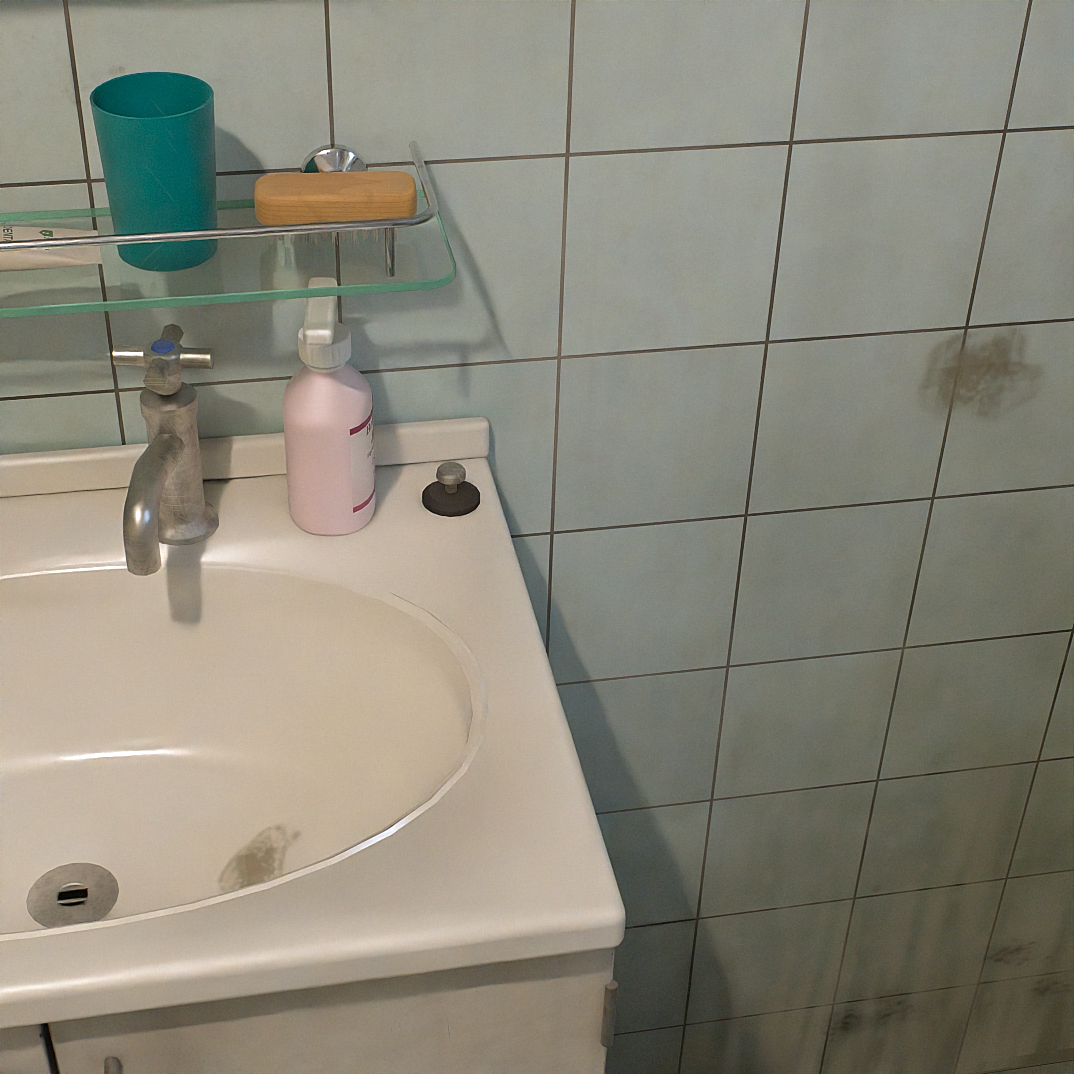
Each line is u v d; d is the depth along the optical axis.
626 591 1.355
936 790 1.558
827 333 1.249
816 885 1.603
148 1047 0.923
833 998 1.708
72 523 1.165
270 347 1.171
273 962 0.877
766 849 1.561
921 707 1.492
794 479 1.321
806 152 1.161
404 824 0.951
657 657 1.401
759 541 1.350
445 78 1.084
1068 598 1.449
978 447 1.337
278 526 1.169
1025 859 1.638
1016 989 1.756
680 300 1.210
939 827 1.588
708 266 1.198
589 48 1.090
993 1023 1.783
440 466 1.183
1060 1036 1.819
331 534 1.157
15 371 1.146
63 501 1.185
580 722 1.427
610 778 1.472
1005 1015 1.779
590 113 1.116
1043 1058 1.837
